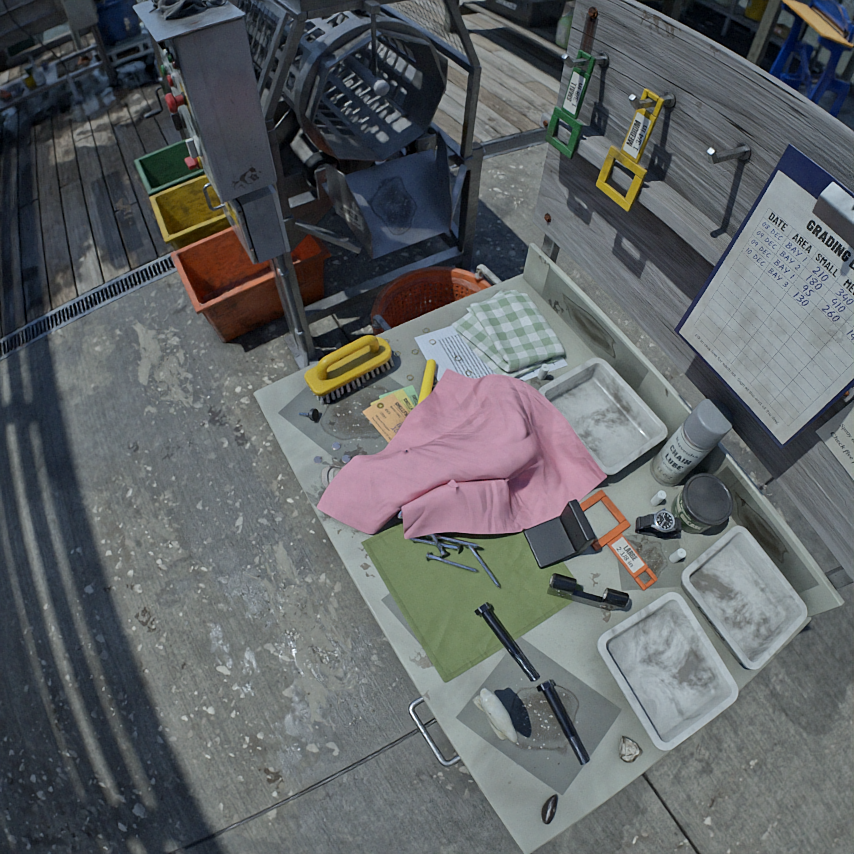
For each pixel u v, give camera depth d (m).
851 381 0.525
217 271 2.188
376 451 0.950
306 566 1.709
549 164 0.884
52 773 1.328
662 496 0.886
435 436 0.941
